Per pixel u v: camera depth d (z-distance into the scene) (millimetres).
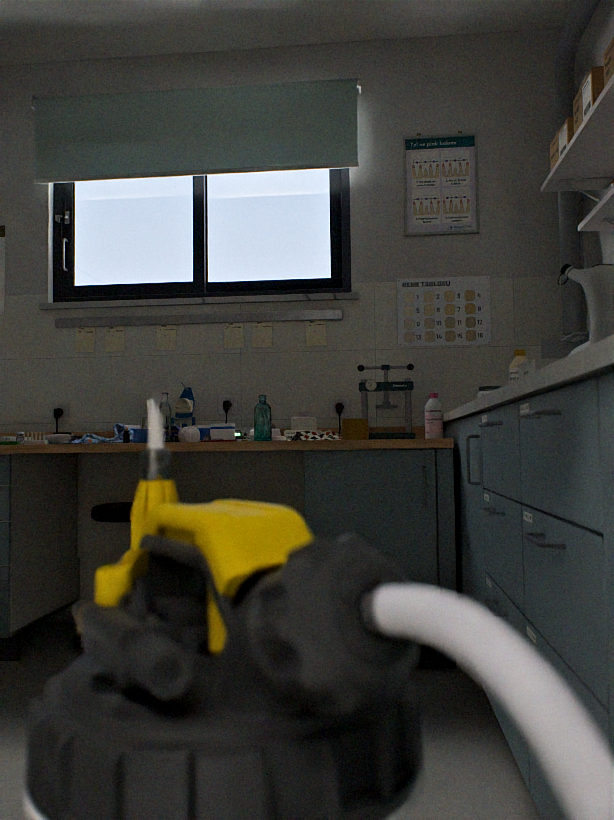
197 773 386
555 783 264
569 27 2698
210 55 3219
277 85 3118
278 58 3187
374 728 429
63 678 485
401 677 382
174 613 555
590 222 2232
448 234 3065
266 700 413
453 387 3034
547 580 1183
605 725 891
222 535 456
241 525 468
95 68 3270
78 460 3145
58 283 3280
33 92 3294
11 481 2576
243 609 423
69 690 461
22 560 2640
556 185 2668
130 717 413
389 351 3069
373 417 3061
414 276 3076
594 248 2863
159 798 387
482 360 3028
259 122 3115
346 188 3171
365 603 356
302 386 3098
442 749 1791
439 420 2547
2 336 3246
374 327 3081
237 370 3131
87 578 3148
